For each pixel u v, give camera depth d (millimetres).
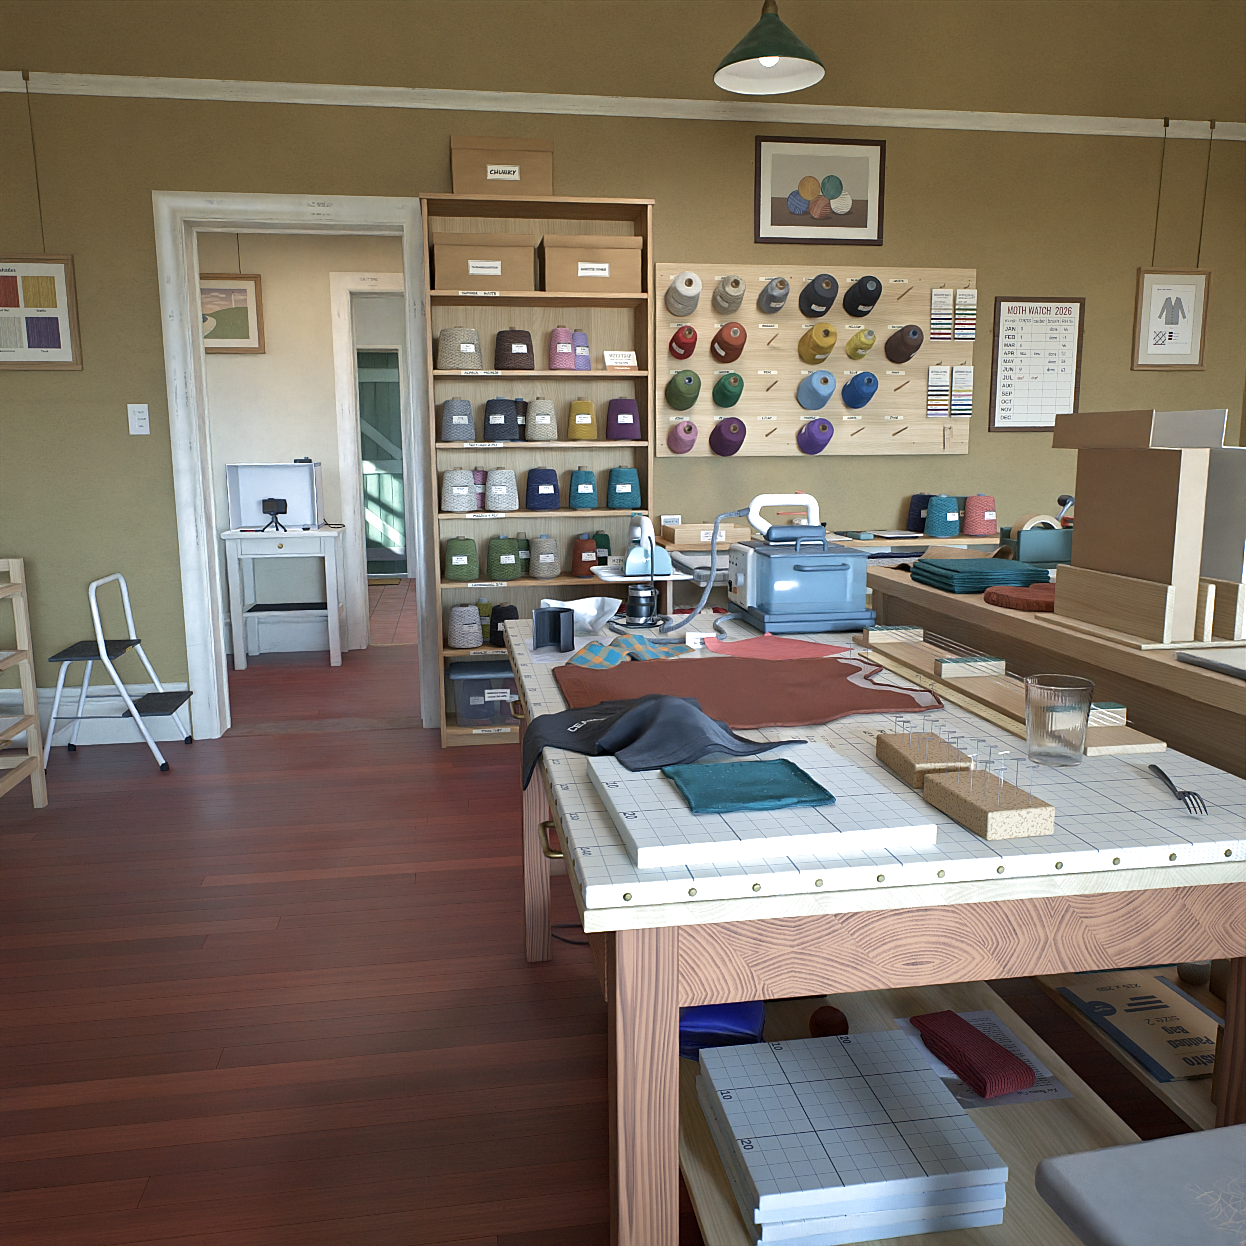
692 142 4327
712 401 4481
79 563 4229
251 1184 1741
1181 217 4700
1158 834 1067
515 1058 2093
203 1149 1829
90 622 4271
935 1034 1605
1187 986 1914
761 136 4347
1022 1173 1343
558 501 4206
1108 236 4663
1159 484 1512
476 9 4122
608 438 4204
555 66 4200
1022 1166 1356
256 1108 1941
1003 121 4491
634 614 2306
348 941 2592
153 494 4229
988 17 4428
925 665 1823
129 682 4333
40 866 3072
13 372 4079
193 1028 2210
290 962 2489
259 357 5987
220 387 5981
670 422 4468
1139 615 1541
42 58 3922
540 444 4109
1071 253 4650
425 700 4518
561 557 4494
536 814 2424
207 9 3979
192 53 3996
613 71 4236
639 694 1656
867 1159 1252
